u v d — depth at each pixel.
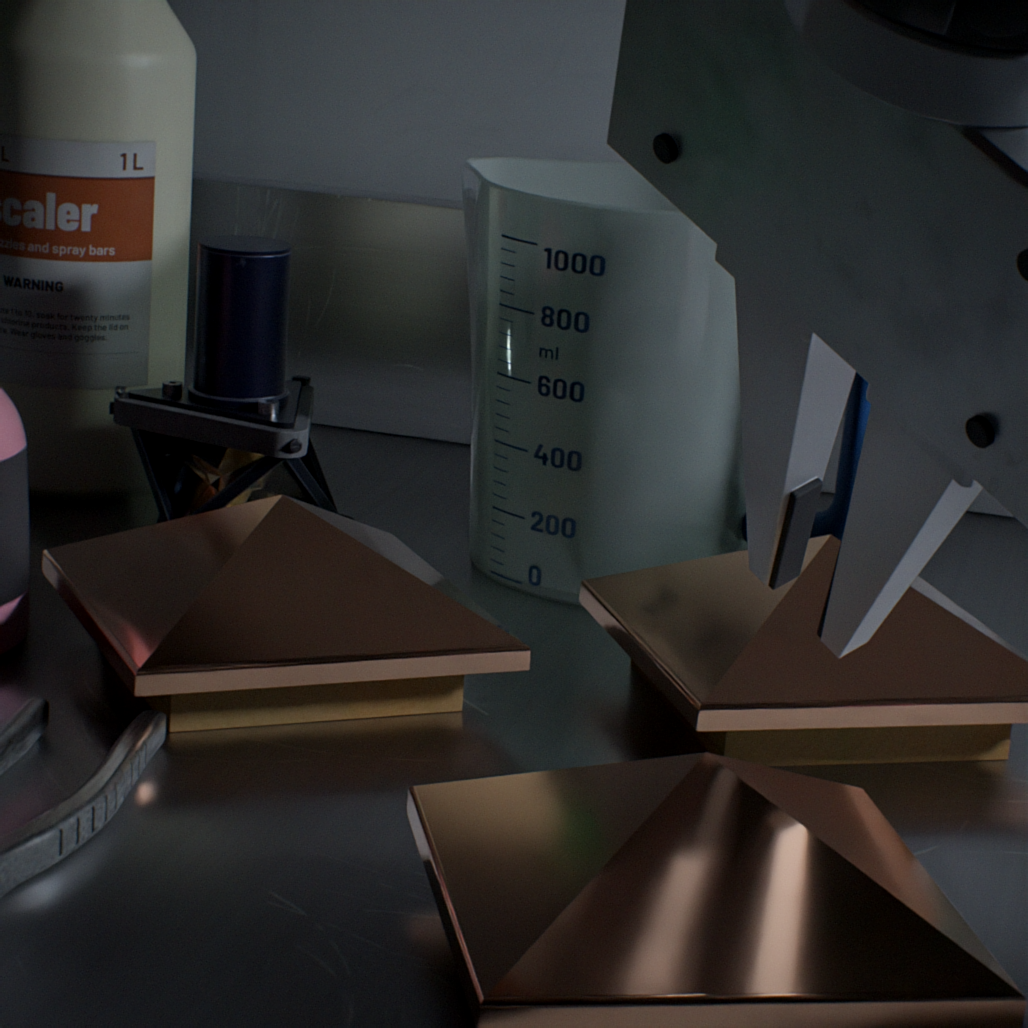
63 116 0.901
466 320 1.059
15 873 0.608
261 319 0.867
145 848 0.640
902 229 0.449
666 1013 0.525
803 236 0.474
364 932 0.602
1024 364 0.437
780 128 0.466
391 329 1.068
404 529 0.940
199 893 0.616
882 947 0.542
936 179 0.435
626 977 0.527
